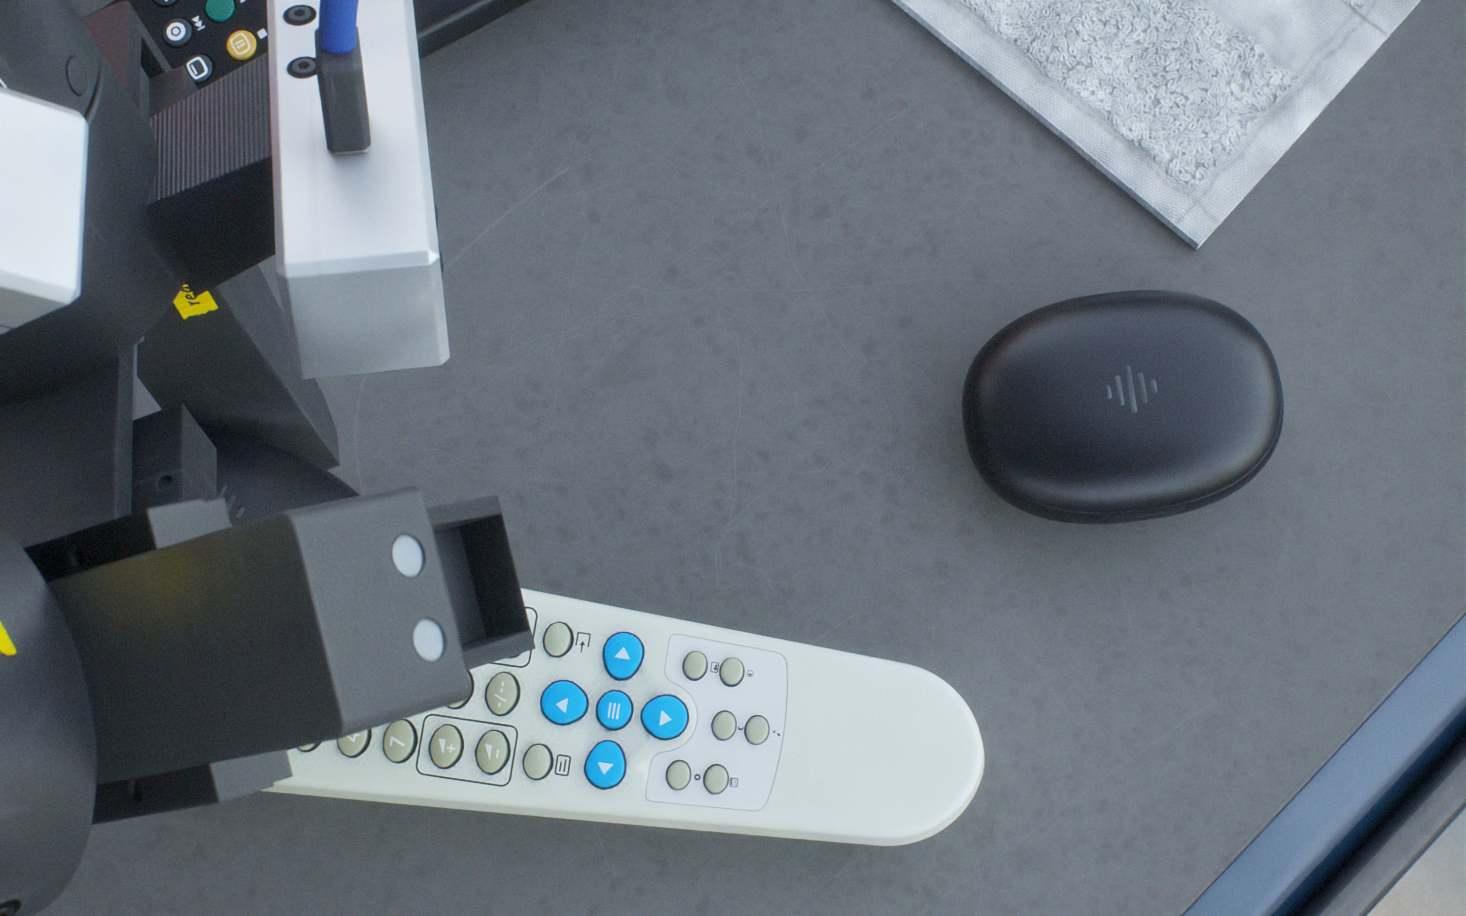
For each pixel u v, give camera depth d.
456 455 0.569
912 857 0.543
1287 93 0.582
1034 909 0.540
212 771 0.300
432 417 0.571
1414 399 0.566
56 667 0.293
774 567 0.560
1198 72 0.584
